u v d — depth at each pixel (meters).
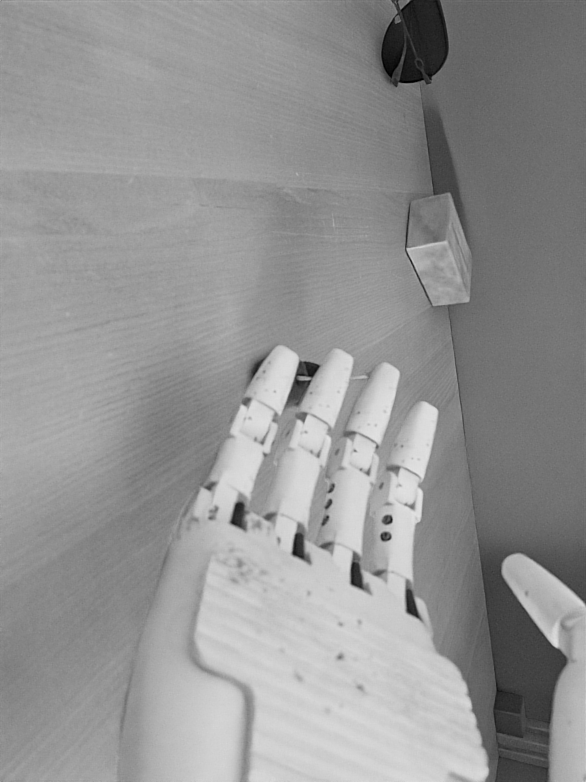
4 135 0.170
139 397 0.213
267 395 0.182
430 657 0.134
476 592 0.719
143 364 0.216
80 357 0.190
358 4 0.456
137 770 0.090
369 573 0.167
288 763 0.091
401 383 0.497
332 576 0.148
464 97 0.600
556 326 0.626
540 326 0.633
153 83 0.231
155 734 0.093
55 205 0.184
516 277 0.630
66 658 0.178
